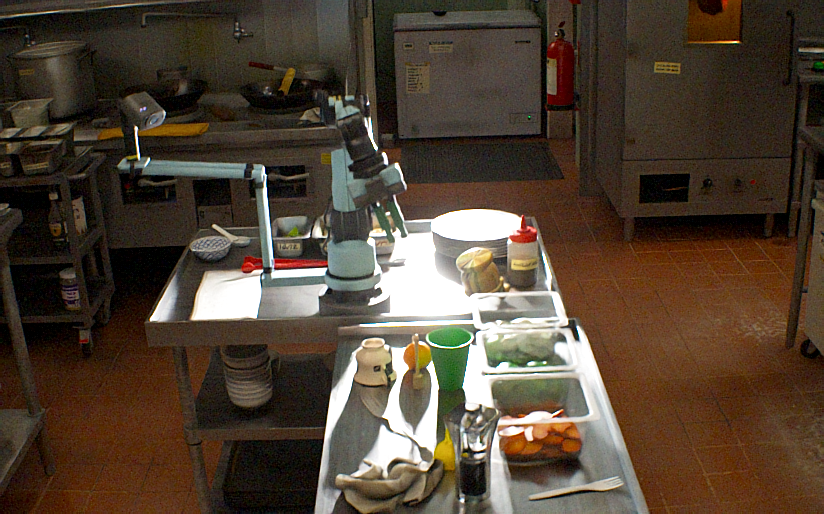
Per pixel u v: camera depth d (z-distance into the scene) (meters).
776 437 3.152
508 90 6.575
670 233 4.943
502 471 1.601
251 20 4.698
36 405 2.980
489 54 6.479
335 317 2.131
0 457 2.760
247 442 2.744
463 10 6.989
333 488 1.573
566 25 6.392
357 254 2.119
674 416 3.317
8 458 2.756
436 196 5.612
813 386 3.446
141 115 1.946
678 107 4.538
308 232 2.528
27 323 4.197
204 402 2.488
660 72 4.471
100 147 3.945
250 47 4.750
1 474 2.676
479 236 2.486
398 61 6.497
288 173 4.283
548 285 2.321
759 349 3.738
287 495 2.503
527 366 1.826
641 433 3.228
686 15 4.363
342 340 2.071
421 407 1.804
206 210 4.099
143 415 3.446
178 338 2.150
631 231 4.832
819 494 2.838
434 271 2.425
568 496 1.527
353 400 1.836
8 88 4.812
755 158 4.640
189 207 4.085
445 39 6.440
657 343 3.830
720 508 2.817
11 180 3.591
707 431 3.217
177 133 3.901
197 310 2.235
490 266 2.195
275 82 4.411
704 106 4.535
